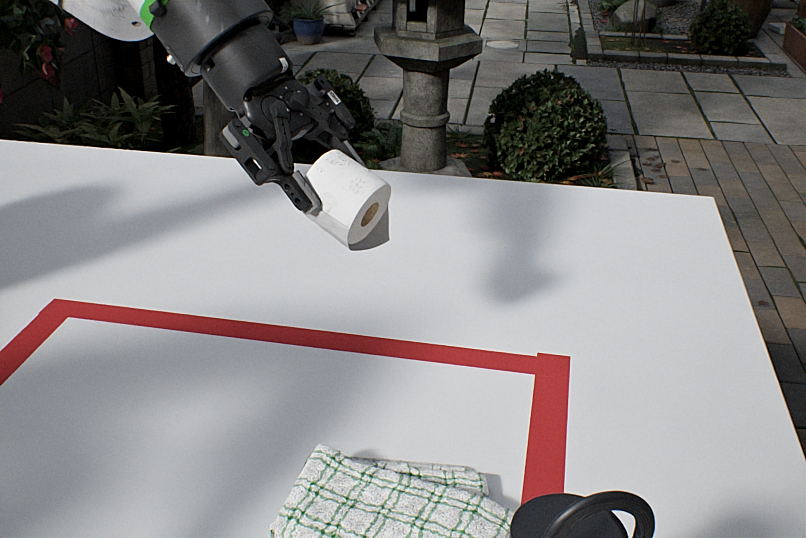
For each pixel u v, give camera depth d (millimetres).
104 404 901
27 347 989
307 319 1055
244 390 926
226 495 787
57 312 1057
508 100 3570
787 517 777
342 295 1107
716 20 5384
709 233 1289
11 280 1124
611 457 844
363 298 1101
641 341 1026
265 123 810
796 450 858
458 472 792
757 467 835
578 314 1078
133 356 978
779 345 2579
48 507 770
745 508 786
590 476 819
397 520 721
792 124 4378
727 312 1089
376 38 3194
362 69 5098
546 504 472
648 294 1125
